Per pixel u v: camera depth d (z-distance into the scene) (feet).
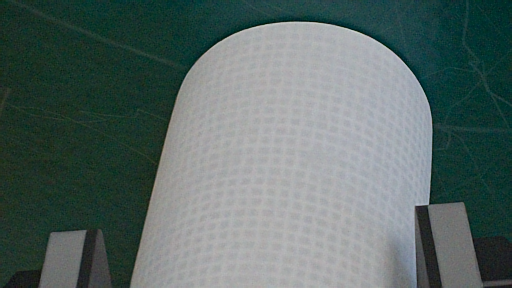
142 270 0.719
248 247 0.682
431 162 0.852
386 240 0.711
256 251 0.679
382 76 0.768
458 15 0.763
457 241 0.641
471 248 0.636
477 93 0.804
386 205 0.723
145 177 0.895
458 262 0.628
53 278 0.643
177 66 0.818
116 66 0.824
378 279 0.693
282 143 0.723
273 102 0.741
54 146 0.881
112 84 0.835
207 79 0.775
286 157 0.717
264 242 0.683
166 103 0.842
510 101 0.806
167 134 0.790
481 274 0.641
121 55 0.817
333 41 0.768
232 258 0.679
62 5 0.792
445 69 0.794
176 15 0.789
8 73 0.838
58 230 0.943
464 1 0.755
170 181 0.744
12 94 0.851
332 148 0.725
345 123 0.737
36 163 0.895
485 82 0.797
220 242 0.688
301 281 0.670
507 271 0.642
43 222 0.938
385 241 0.710
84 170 0.895
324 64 0.758
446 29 0.772
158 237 0.722
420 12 0.765
